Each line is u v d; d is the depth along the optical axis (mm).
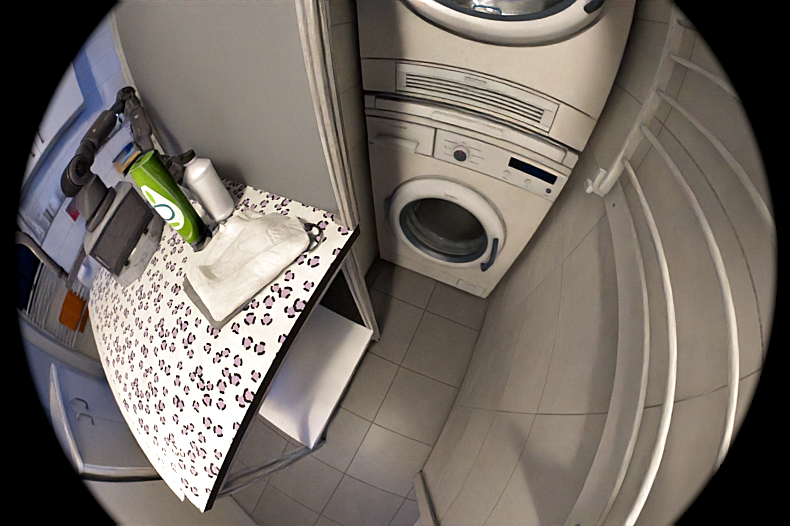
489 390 627
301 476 750
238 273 317
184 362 277
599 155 375
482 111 480
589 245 374
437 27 337
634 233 223
